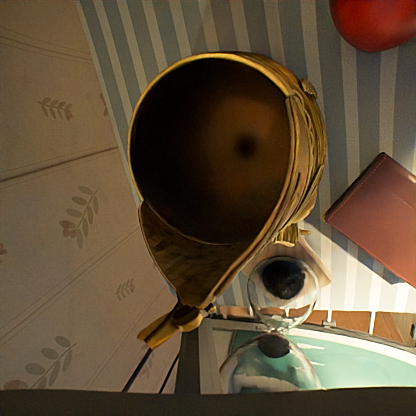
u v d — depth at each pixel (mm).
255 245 71
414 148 157
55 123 257
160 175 178
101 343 298
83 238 290
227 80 162
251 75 153
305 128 94
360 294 219
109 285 324
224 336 279
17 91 219
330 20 144
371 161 171
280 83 92
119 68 206
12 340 202
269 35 159
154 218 138
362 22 107
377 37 110
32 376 215
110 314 320
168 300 460
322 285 212
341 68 153
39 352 223
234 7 158
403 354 229
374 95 152
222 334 283
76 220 282
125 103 219
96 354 289
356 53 146
